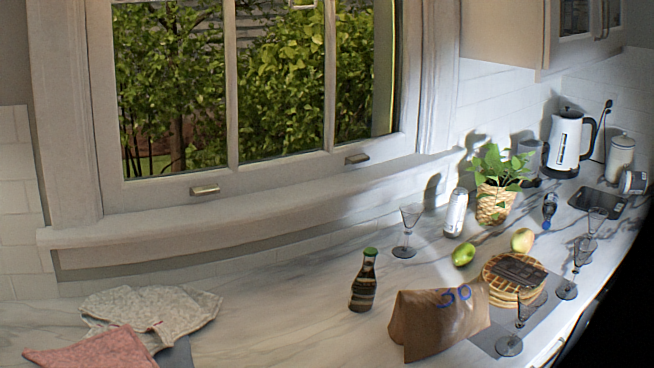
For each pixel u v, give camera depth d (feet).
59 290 2.770
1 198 2.625
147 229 2.733
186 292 2.802
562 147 3.469
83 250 2.760
